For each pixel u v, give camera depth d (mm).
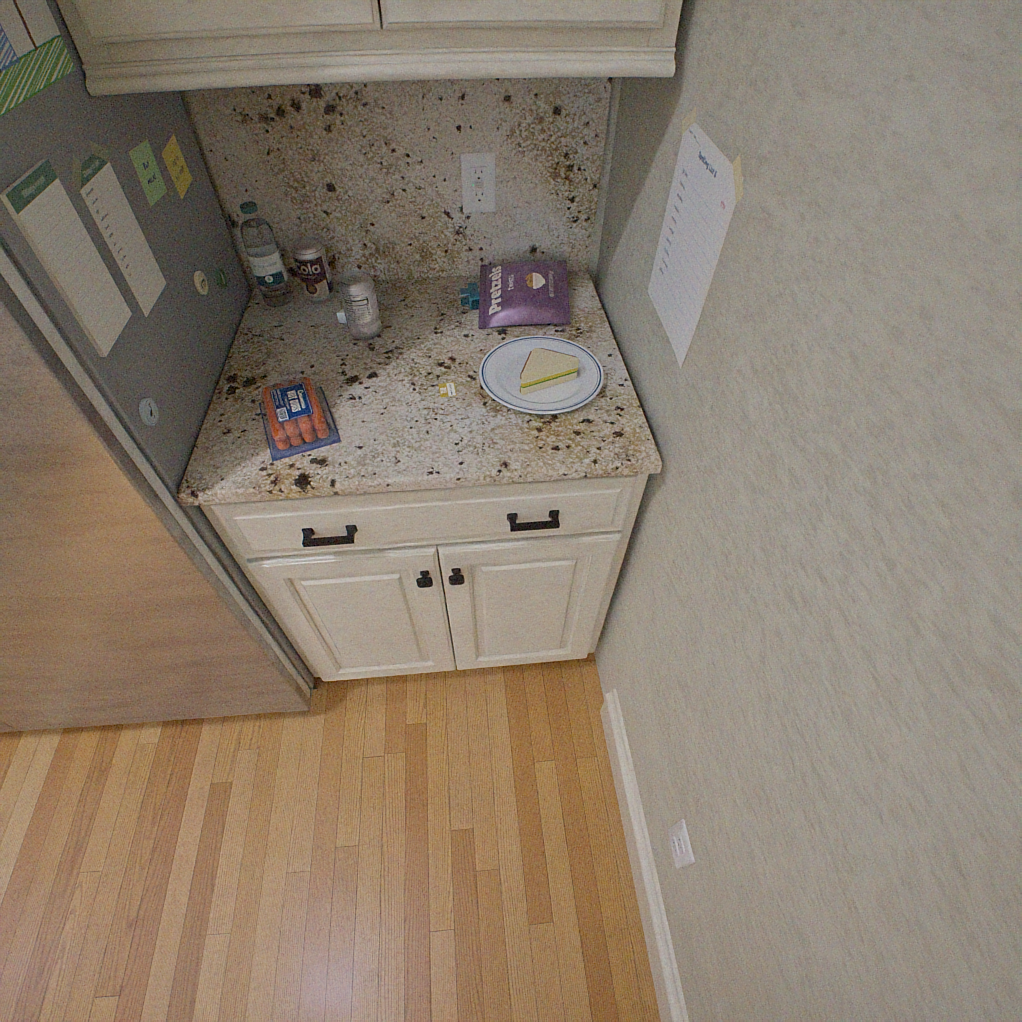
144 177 811
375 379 1027
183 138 942
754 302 629
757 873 712
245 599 1122
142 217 802
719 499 758
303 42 679
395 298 1206
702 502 815
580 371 1033
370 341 1104
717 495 764
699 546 837
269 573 1057
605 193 1178
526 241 1222
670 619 986
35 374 599
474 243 1214
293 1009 1139
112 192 729
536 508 984
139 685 1234
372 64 697
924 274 392
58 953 1184
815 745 569
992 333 343
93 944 1198
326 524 960
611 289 1203
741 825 752
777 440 605
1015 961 347
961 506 377
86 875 1283
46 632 1021
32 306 579
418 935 1227
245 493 858
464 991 1164
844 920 532
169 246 879
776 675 640
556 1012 1143
